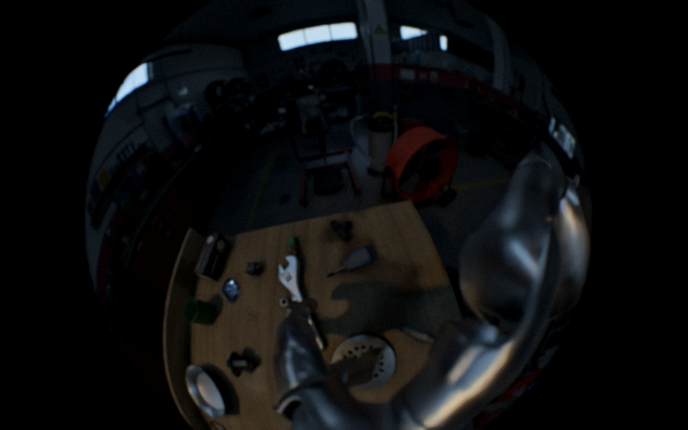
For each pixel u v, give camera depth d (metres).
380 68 1.288
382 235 0.339
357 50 3.642
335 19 2.363
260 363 0.196
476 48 1.081
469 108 1.618
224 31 1.164
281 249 0.357
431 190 1.339
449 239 1.152
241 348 0.214
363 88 5.026
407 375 0.159
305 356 0.092
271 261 0.340
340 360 0.115
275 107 5.225
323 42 3.283
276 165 2.415
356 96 2.907
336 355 0.199
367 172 1.862
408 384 0.052
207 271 0.292
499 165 1.672
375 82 1.444
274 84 4.410
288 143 2.975
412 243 0.313
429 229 1.252
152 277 0.731
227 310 0.270
